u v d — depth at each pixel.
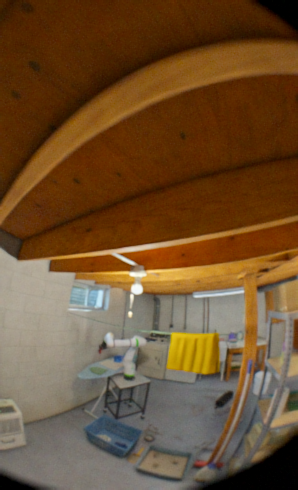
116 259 1.040
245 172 0.352
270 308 1.770
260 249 0.514
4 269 1.106
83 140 0.169
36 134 0.355
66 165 0.479
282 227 0.459
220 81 0.164
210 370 0.556
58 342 1.347
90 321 1.851
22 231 1.116
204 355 0.645
